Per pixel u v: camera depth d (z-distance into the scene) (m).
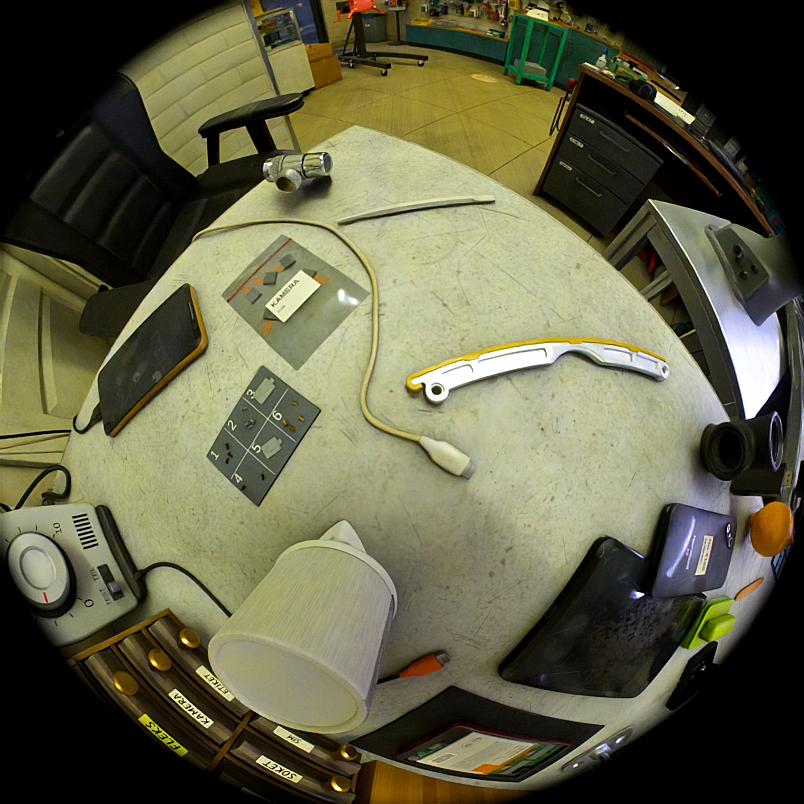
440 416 0.162
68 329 0.439
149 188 0.416
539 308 0.172
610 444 0.152
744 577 0.099
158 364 0.170
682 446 0.145
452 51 1.708
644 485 0.144
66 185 0.190
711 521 0.118
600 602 0.122
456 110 1.293
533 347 0.158
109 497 0.161
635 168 0.579
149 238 0.493
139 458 0.166
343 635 0.073
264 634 0.060
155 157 0.369
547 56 1.158
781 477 0.068
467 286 0.177
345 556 0.123
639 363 0.154
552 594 0.135
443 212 0.191
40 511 0.088
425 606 0.140
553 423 0.157
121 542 0.148
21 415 0.191
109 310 0.287
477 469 0.155
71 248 0.257
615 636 0.112
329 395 0.167
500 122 1.251
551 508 0.147
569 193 0.929
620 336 0.165
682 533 0.119
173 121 0.463
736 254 0.197
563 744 0.082
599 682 0.102
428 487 0.154
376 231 0.190
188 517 0.156
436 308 0.175
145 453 0.167
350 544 0.142
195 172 0.713
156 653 0.080
